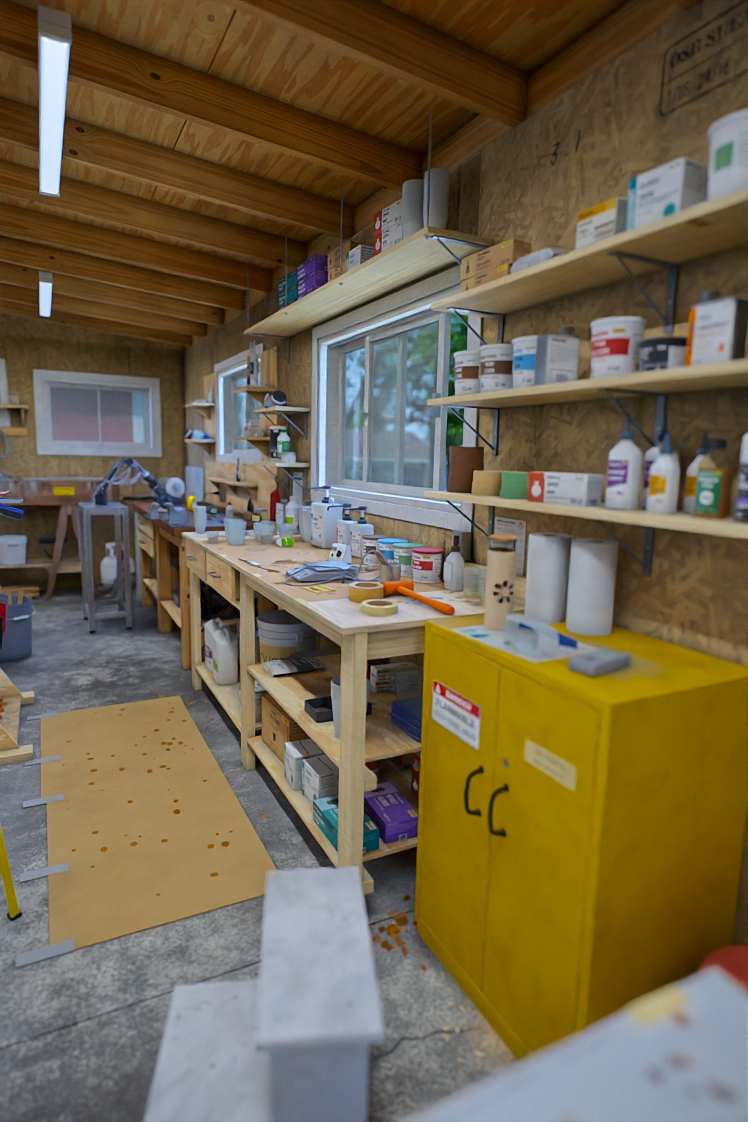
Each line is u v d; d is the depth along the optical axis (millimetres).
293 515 3657
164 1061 1187
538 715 1345
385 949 1803
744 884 1432
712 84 1408
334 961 1105
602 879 1228
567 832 1285
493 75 1894
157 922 1880
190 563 3490
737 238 1319
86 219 3528
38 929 1847
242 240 3403
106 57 1976
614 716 1176
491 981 1541
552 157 1845
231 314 4975
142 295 4893
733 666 1400
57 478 5901
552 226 1858
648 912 1307
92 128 2507
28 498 5759
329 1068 1001
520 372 1756
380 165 2413
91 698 3568
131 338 6306
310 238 3481
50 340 6002
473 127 2194
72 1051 1475
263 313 4221
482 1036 1539
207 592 4280
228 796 2578
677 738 1266
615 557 1606
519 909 1433
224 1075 1163
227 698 3212
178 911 1927
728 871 1413
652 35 1536
